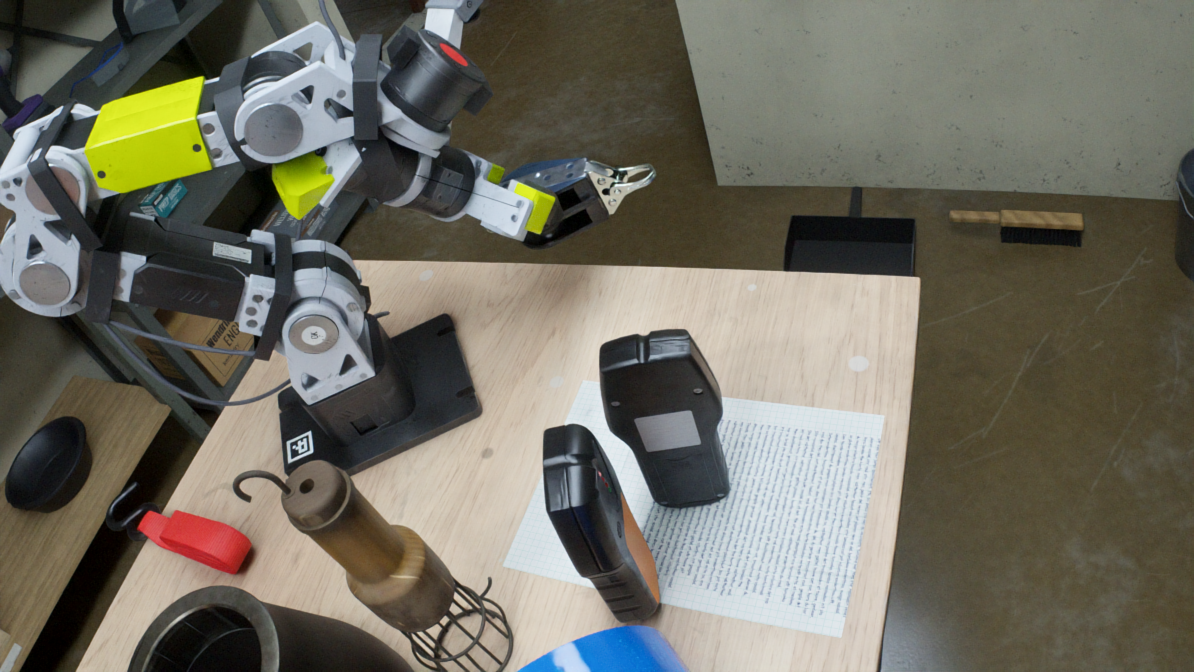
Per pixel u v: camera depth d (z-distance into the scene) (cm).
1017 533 141.2
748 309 66.9
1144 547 131.1
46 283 48.1
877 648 46.3
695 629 50.3
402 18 375.8
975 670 127.3
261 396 63.3
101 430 190.2
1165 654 117.7
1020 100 177.6
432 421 66.5
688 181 233.3
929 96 185.7
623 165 246.4
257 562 62.5
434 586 44.2
